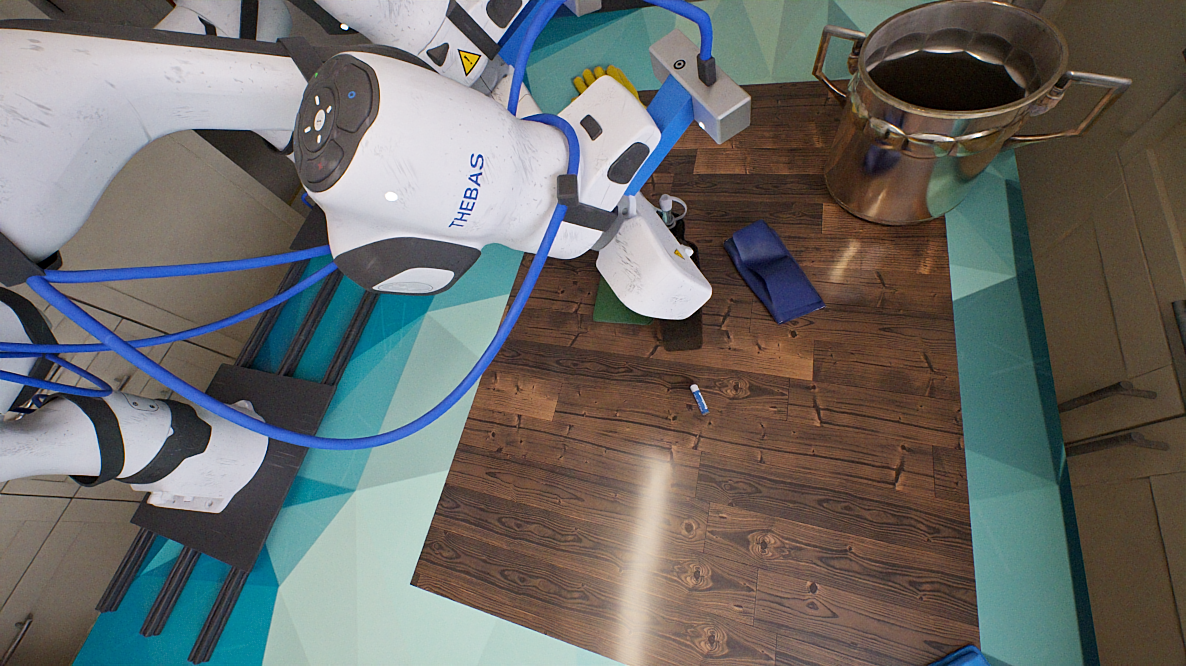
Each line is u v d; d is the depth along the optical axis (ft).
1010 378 1.745
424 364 2.463
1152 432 1.688
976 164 1.725
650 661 1.636
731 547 1.728
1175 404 1.615
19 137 0.681
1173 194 1.761
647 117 0.899
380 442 0.862
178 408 2.064
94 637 2.239
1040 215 2.673
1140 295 1.819
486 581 1.894
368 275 0.941
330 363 2.545
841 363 1.922
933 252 2.031
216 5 1.958
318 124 0.693
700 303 1.174
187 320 4.598
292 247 3.049
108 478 1.836
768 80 2.748
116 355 4.117
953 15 1.765
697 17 0.794
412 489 2.162
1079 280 2.196
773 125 2.580
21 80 0.684
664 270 1.034
